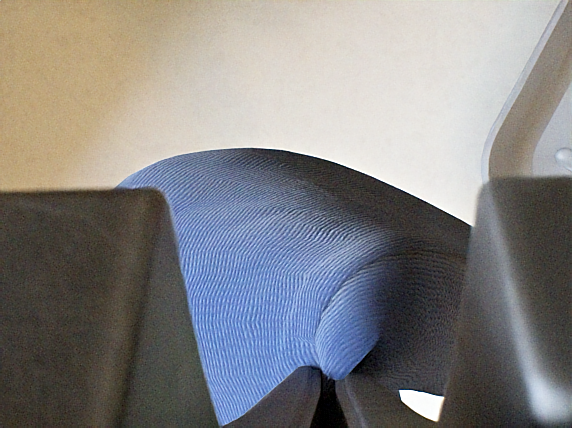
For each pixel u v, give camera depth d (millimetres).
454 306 167
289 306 155
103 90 441
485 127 428
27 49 444
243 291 163
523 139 418
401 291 153
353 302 148
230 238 172
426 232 177
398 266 155
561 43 413
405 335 151
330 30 434
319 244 162
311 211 174
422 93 430
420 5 432
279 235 167
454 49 430
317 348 148
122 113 440
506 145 412
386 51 432
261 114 435
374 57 432
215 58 438
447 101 429
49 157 442
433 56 431
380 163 431
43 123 442
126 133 439
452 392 52
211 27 438
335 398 142
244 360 160
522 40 428
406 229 172
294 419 115
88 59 442
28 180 442
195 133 437
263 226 171
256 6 437
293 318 153
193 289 170
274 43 436
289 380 139
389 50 432
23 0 445
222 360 164
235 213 178
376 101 432
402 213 189
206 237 175
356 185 199
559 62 416
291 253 162
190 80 438
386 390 130
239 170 194
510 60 428
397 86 431
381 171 431
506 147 413
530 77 404
